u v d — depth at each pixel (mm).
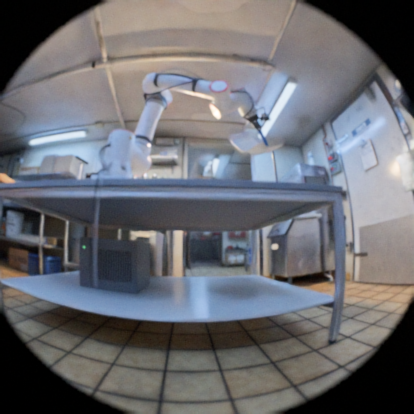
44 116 1949
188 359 640
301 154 3017
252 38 1209
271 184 720
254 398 348
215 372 534
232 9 921
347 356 440
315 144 2621
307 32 1016
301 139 2822
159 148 2828
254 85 1813
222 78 1742
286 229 2109
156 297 938
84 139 2728
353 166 1803
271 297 895
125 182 681
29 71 1125
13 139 2218
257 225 1792
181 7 907
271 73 1533
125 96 1932
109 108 2102
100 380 383
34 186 646
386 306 748
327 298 706
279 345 711
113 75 1580
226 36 1213
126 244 1040
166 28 1112
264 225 1619
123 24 995
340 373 350
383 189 1362
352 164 1817
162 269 2390
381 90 1149
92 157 2718
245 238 5795
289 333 834
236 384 442
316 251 2064
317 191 742
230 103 824
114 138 747
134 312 656
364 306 904
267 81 1650
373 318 676
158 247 2056
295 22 945
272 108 2155
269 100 2033
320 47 1140
